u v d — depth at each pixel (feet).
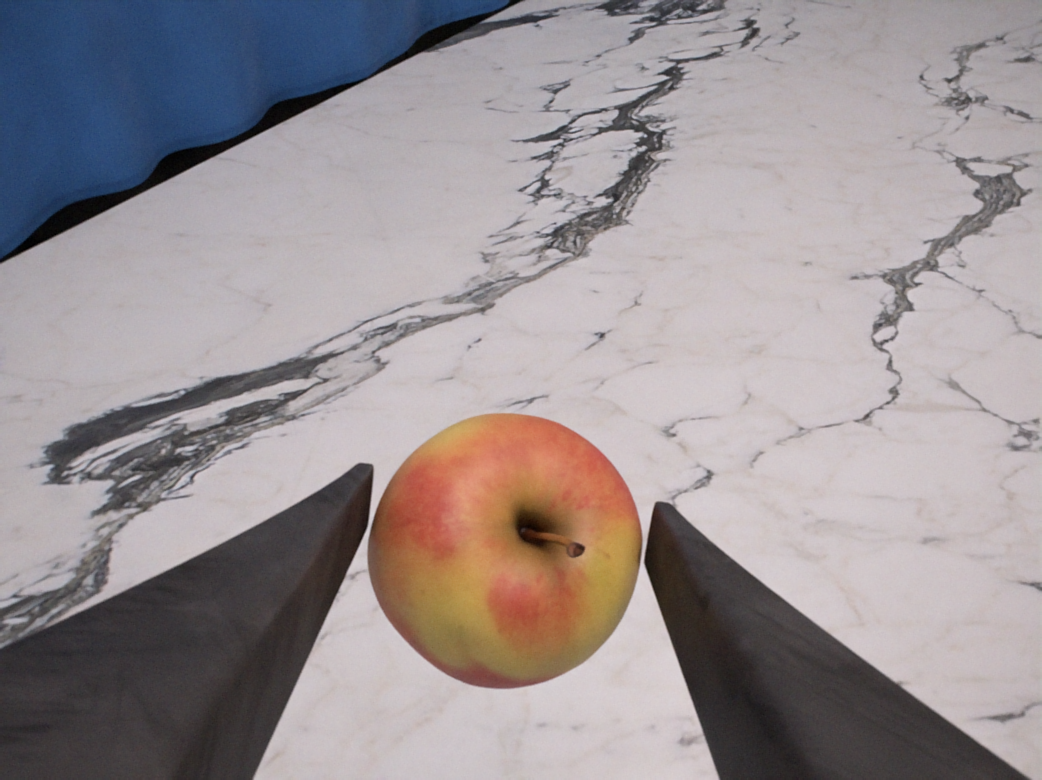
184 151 2.688
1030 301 1.985
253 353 1.783
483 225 2.129
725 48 2.886
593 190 2.255
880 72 2.794
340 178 2.257
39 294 1.892
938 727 0.325
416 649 0.574
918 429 1.692
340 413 1.673
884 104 2.640
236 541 0.414
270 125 2.924
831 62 2.835
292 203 2.169
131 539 1.456
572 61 2.783
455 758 1.218
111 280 1.934
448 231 2.107
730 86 2.694
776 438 1.663
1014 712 1.293
